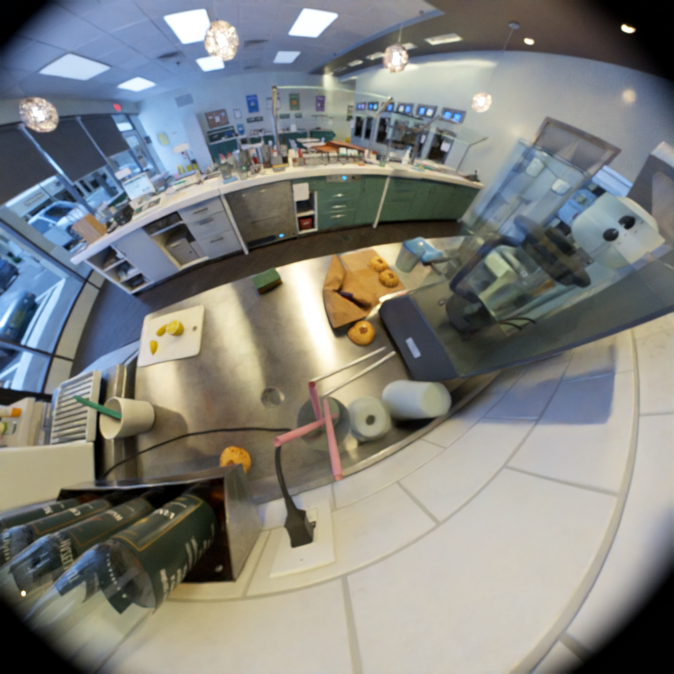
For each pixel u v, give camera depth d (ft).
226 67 5.847
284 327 1.541
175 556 0.178
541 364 0.712
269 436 1.103
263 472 0.970
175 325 1.347
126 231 3.176
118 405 0.882
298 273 1.865
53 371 2.702
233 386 1.267
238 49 3.954
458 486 0.376
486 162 5.407
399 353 1.446
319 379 1.307
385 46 3.858
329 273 1.603
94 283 5.221
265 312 1.612
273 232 5.916
